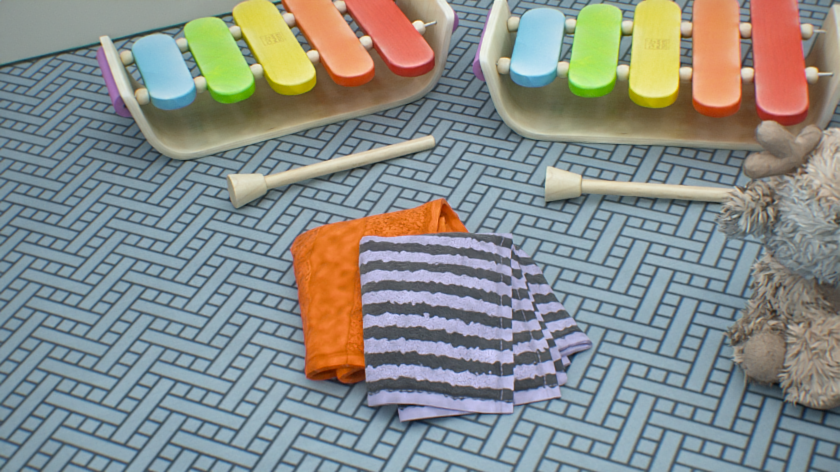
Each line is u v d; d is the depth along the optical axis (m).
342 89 1.085
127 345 0.868
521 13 1.180
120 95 0.990
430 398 0.789
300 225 0.957
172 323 0.882
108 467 0.784
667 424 0.780
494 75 0.997
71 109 1.104
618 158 0.995
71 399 0.831
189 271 0.924
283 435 0.795
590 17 1.046
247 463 0.779
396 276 0.826
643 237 0.919
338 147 1.033
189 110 1.076
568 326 0.839
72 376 0.848
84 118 1.092
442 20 1.051
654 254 0.904
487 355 0.808
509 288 0.838
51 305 0.905
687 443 0.767
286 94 1.007
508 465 0.764
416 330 0.804
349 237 0.886
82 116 1.094
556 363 0.813
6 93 1.132
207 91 1.097
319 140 1.042
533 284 0.859
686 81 0.980
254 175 0.973
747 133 0.997
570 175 0.946
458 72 1.108
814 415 0.778
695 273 0.885
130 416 0.816
